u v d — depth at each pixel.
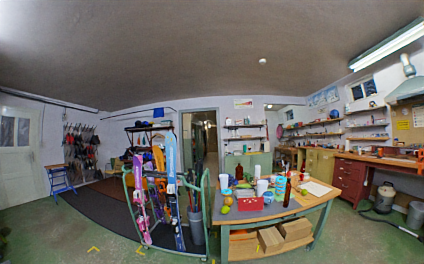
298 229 0.641
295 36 0.785
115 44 0.774
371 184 0.591
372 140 0.711
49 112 0.995
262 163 2.383
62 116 1.392
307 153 2.285
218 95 2.901
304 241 0.570
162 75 1.708
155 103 3.105
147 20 0.631
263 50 1.155
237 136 2.745
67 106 1.479
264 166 2.376
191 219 0.869
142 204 0.860
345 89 1.221
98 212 1.124
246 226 0.625
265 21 0.699
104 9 0.333
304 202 0.573
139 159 0.979
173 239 0.908
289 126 3.578
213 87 2.395
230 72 1.780
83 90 1.384
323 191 0.599
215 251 0.854
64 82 0.877
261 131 2.822
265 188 0.763
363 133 0.910
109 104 2.511
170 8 0.565
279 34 0.828
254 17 0.677
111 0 0.292
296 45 0.920
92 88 1.457
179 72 1.694
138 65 1.294
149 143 2.997
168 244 0.817
